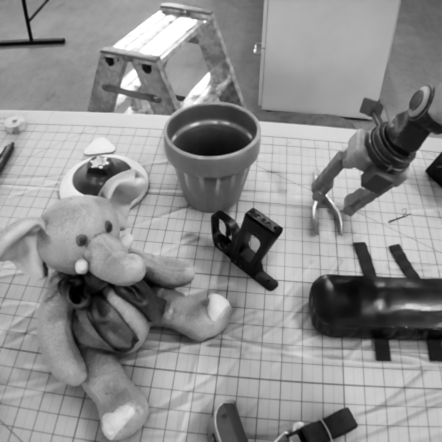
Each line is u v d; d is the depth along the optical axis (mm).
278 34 2345
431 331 617
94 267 520
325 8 2225
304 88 2538
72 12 3643
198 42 1841
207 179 728
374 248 751
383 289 651
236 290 695
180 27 1692
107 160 807
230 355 626
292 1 2220
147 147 913
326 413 571
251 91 2823
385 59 2369
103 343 573
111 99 1662
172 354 625
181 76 2932
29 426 551
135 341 567
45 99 2769
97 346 578
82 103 2733
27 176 857
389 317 623
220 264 727
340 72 2450
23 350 622
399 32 3471
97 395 546
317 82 2505
